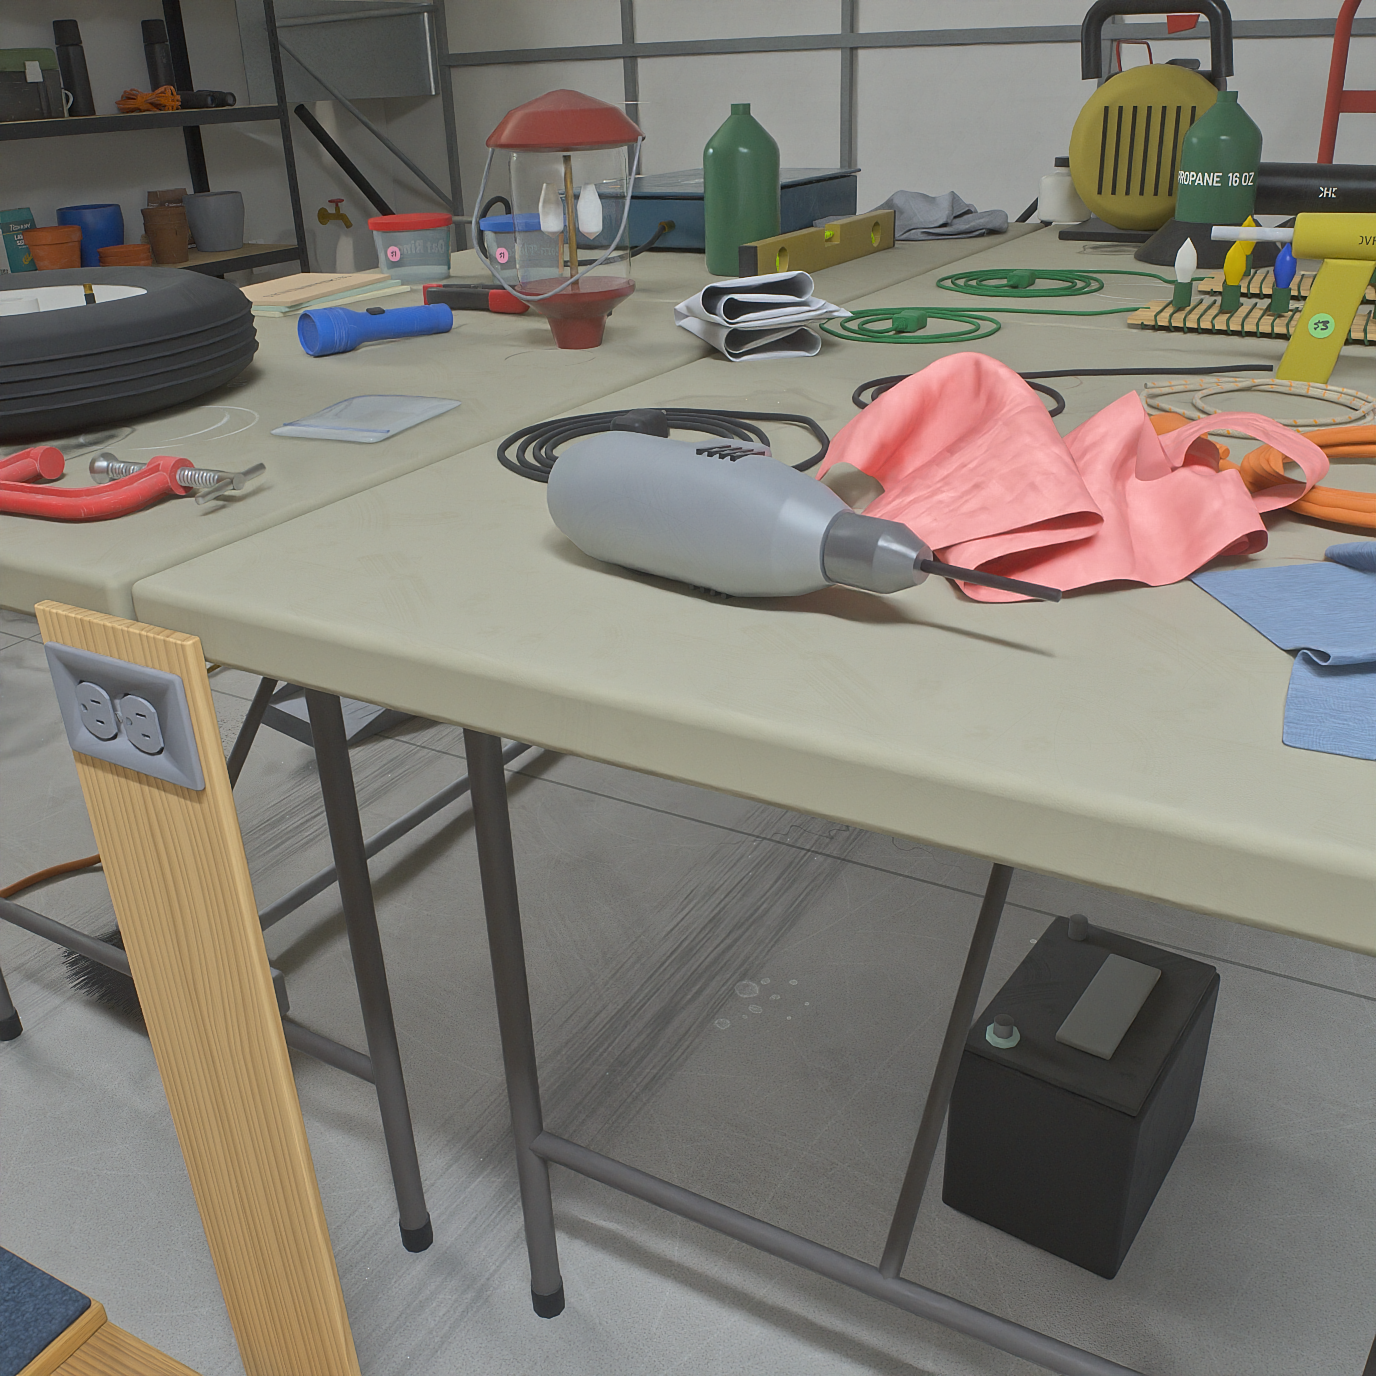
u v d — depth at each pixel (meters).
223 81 4.308
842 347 1.220
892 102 3.995
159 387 1.018
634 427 0.868
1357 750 0.486
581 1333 1.115
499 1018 0.998
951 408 0.762
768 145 1.603
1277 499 0.714
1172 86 1.775
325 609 0.655
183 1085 0.869
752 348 1.207
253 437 0.984
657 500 0.633
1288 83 3.451
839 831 1.843
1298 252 0.986
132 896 0.804
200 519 0.800
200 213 4.028
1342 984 1.499
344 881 1.025
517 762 2.059
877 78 3.989
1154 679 0.551
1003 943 1.596
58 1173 1.297
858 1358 1.084
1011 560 0.663
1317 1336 1.082
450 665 0.601
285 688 2.294
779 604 0.641
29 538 0.779
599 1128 1.337
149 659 0.696
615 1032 1.472
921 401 0.753
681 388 1.083
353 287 1.598
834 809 0.522
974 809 0.490
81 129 3.425
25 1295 1.002
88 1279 1.177
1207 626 0.600
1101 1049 1.118
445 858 1.812
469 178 4.868
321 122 4.711
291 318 1.489
